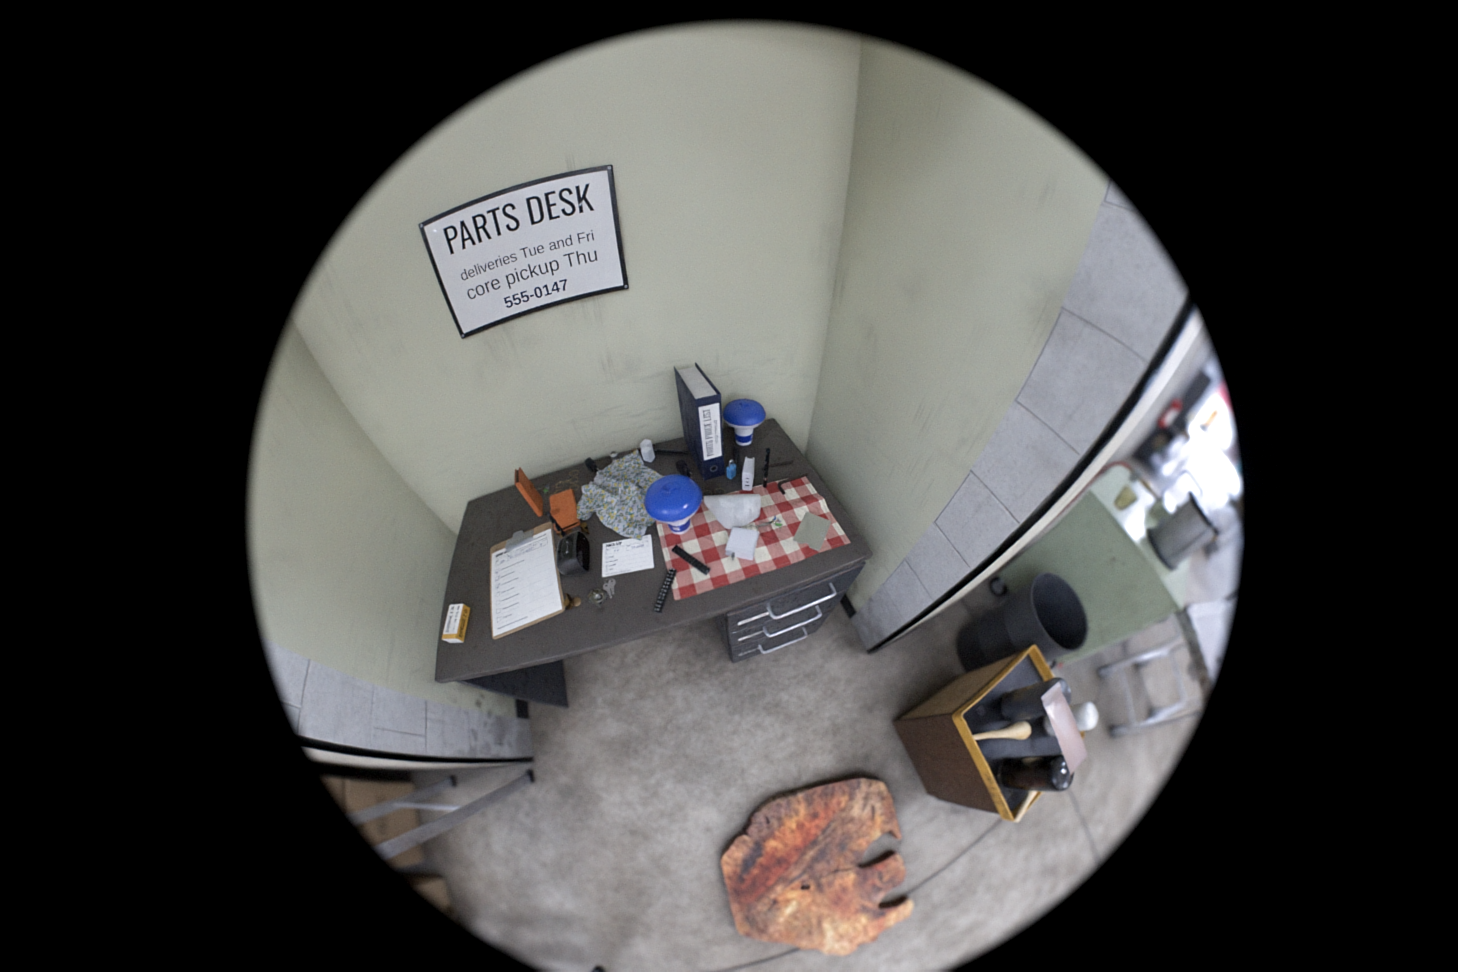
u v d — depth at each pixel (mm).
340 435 423
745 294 773
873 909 545
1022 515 498
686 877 689
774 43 206
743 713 1140
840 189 567
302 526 289
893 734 1054
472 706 741
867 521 1087
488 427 758
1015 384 434
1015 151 187
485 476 871
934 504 750
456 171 244
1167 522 548
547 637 612
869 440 947
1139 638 1104
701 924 554
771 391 1088
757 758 1020
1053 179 171
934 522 766
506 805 764
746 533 778
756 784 951
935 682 1183
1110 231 147
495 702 874
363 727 307
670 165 435
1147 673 932
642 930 511
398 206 220
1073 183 148
